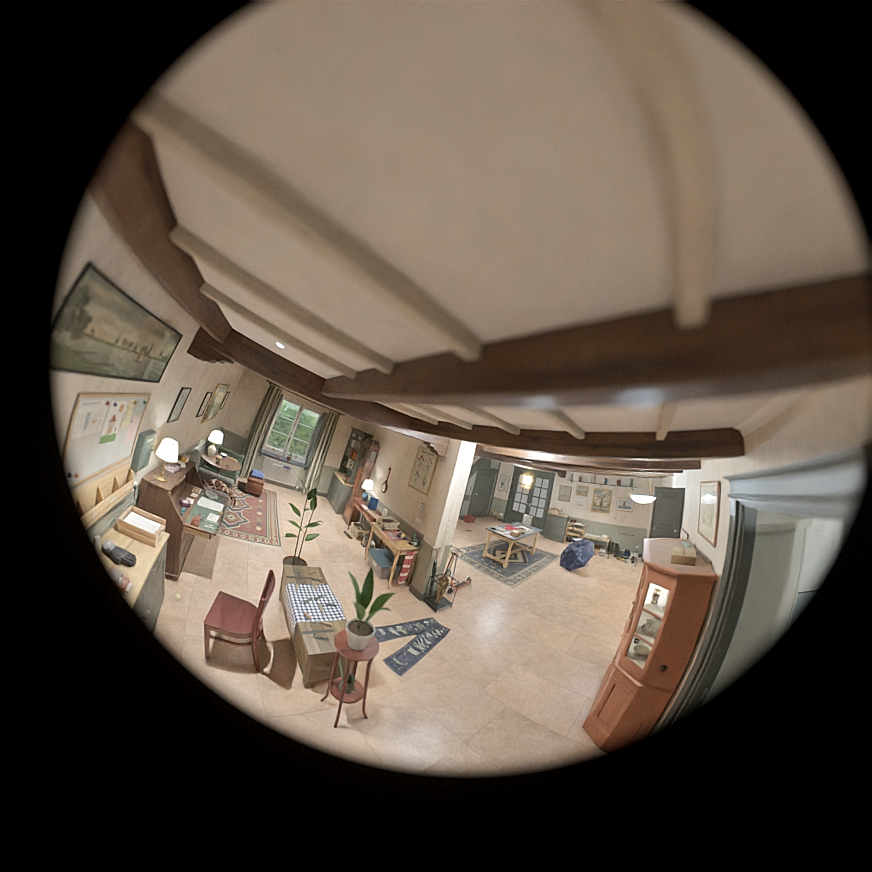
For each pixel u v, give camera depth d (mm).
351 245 402
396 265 463
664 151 123
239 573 1165
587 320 472
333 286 586
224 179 207
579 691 647
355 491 4383
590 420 1191
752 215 137
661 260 278
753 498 463
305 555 2226
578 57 94
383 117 190
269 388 4410
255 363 1681
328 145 224
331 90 146
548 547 5359
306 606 1029
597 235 288
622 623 1631
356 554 2902
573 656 1174
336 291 608
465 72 134
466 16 73
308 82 128
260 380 4322
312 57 97
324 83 135
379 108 178
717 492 925
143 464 615
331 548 2757
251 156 218
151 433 743
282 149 219
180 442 1421
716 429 861
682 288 253
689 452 930
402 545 2661
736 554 468
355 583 918
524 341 579
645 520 4753
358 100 165
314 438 5169
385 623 1518
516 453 3103
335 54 102
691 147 103
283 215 297
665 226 228
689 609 536
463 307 551
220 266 510
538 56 104
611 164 190
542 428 1670
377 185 291
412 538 2894
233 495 2057
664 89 71
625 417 1012
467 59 119
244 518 2190
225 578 965
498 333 620
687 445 957
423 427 2758
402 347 876
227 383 2955
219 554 1203
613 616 1853
